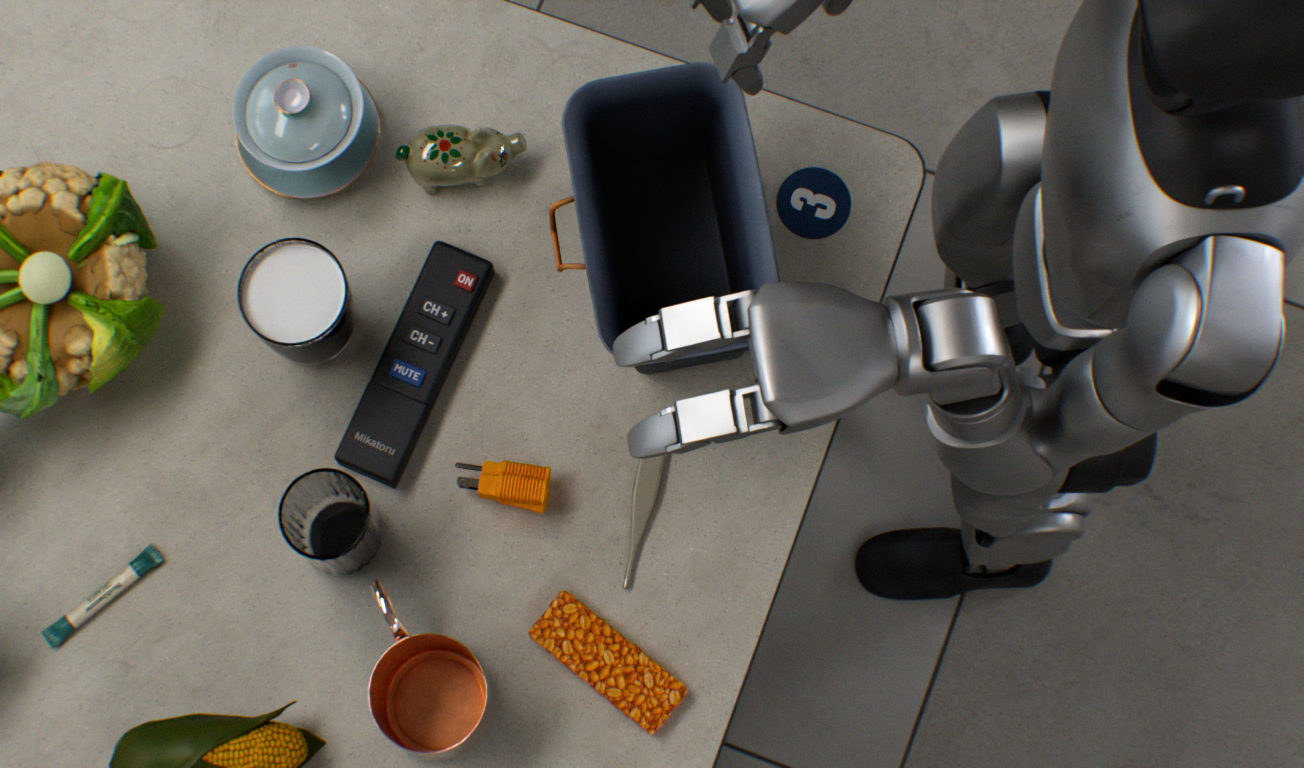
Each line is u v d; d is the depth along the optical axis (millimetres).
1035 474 1561
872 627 2498
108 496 1792
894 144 1842
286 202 1842
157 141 1855
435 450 1795
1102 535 2514
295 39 1872
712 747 1740
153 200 1844
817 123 1847
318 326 1714
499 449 1794
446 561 1775
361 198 1841
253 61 1869
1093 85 1478
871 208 1830
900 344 1395
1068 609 2497
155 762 1686
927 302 1408
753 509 1779
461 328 1792
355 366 1811
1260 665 2479
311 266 1724
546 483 1753
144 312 1745
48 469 1798
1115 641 2488
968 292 1418
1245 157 1416
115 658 1764
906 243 2592
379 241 1833
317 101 1771
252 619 1769
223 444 1799
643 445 1427
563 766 1739
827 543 2519
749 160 1696
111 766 1706
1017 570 2457
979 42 2643
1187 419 2540
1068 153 1511
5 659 1766
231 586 1775
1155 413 1466
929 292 1415
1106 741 2465
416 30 1872
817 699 2482
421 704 1750
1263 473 2525
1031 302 1804
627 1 2662
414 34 1871
